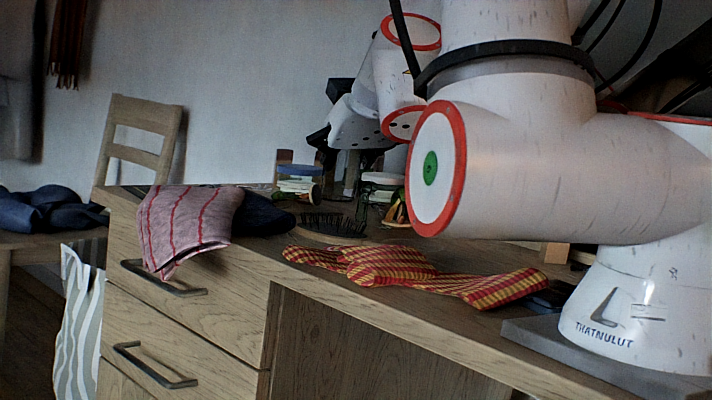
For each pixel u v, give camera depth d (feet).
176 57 6.846
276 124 5.786
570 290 2.564
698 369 1.878
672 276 1.901
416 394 3.653
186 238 3.034
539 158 1.735
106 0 7.844
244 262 2.951
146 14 7.228
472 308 2.440
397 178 4.141
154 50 7.138
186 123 6.757
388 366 3.498
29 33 8.755
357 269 2.674
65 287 5.412
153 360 3.747
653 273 1.922
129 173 7.596
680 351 1.876
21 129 8.976
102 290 5.154
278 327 3.094
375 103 3.500
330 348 3.272
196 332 3.477
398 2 2.193
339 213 3.760
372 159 4.019
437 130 1.855
